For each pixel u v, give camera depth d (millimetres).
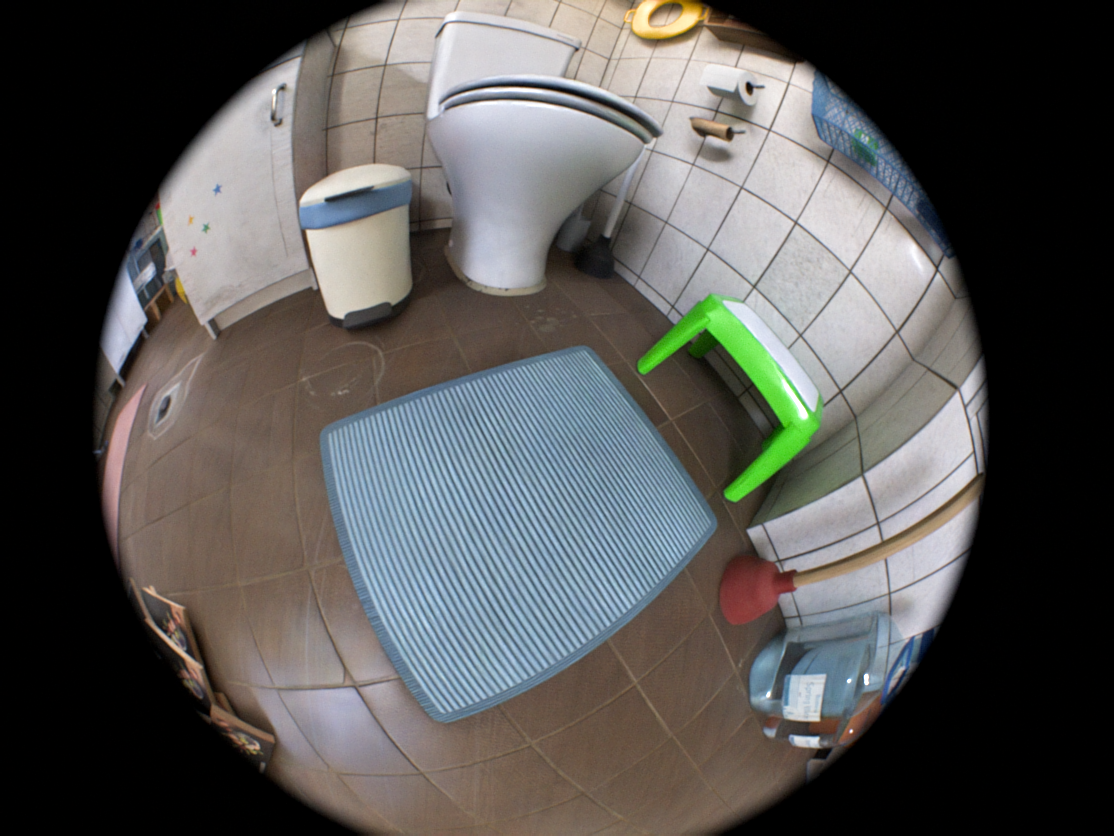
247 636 98
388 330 419
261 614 131
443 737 128
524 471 333
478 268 505
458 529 276
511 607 241
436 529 269
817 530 223
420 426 332
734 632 250
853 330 230
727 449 450
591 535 305
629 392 462
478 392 383
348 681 137
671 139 361
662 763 111
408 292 449
